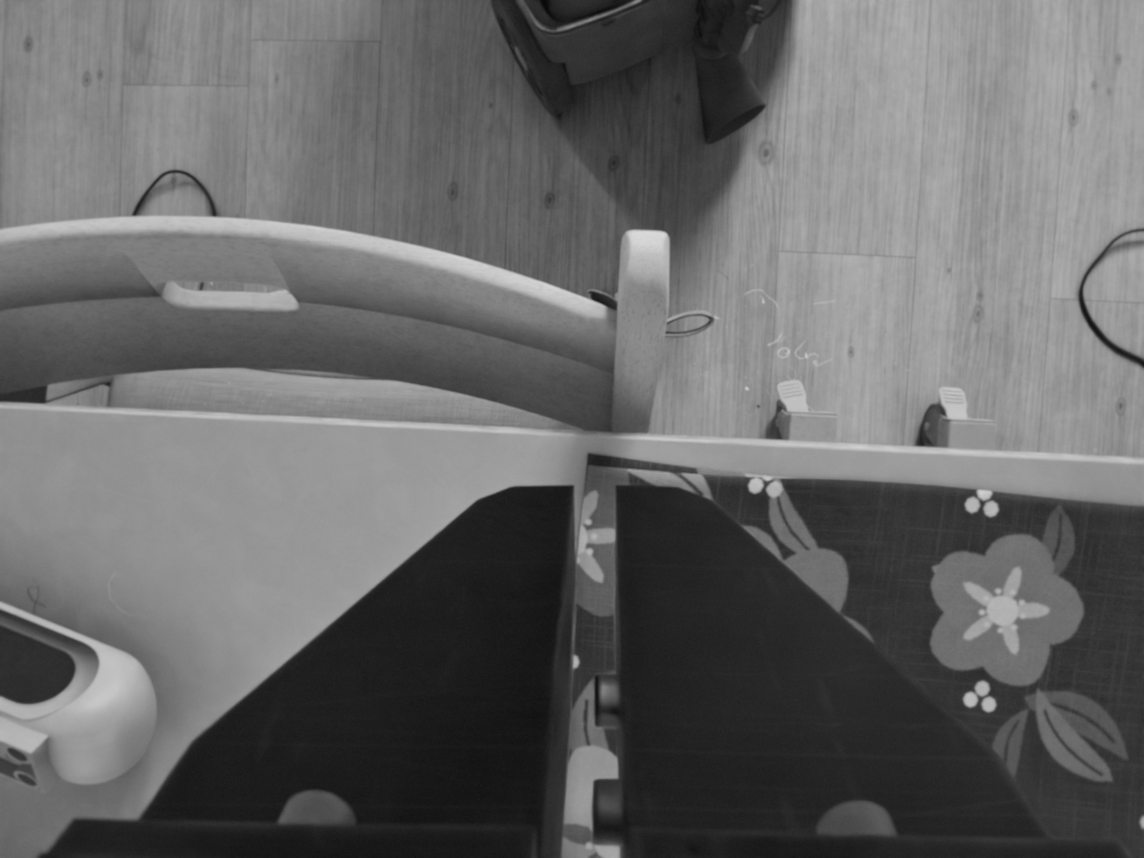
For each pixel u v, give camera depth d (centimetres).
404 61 105.4
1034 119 101.9
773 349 105.5
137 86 107.4
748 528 33.0
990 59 101.7
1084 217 102.4
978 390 104.5
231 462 34.1
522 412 53.1
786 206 104.2
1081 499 32.4
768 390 105.9
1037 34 101.2
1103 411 103.9
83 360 42.9
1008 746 33.0
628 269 28.8
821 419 92.9
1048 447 104.5
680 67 103.7
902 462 32.7
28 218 109.3
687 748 6.8
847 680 7.6
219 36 106.4
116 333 41.1
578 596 33.5
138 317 39.9
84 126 108.1
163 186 108.1
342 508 33.9
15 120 108.5
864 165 103.4
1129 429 103.8
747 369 105.8
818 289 104.7
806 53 102.8
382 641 8.3
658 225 105.2
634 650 8.1
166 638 34.7
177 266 36.2
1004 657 32.8
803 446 32.8
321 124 106.5
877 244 103.9
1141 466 32.2
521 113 105.1
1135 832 32.9
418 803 6.2
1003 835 5.8
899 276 104.1
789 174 103.9
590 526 33.3
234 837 5.2
